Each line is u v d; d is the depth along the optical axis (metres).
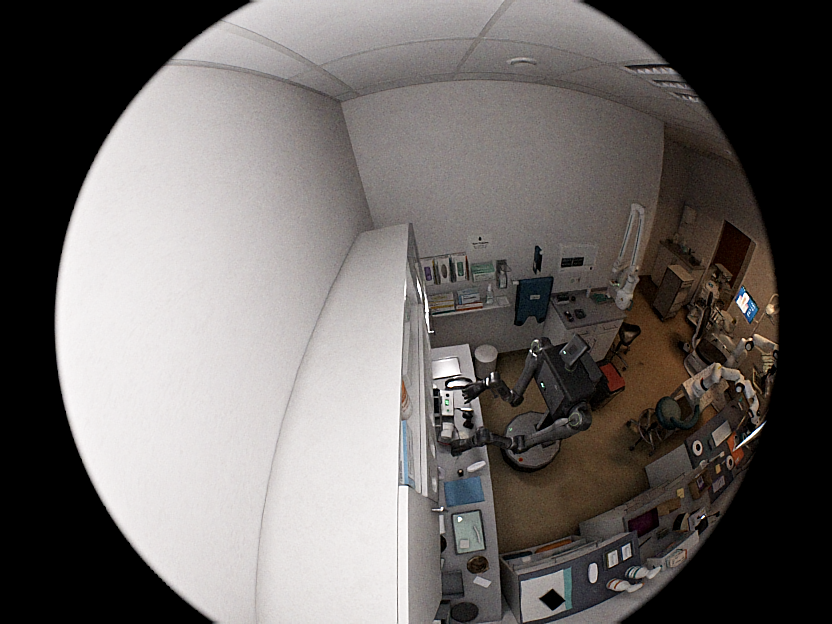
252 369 0.452
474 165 1.444
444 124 1.241
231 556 0.197
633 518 0.694
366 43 0.387
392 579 0.240
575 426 0.933
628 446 1.644
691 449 0.831
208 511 0.213
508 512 1.608
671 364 2.056
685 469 0.824
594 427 1.951
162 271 0.233
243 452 0.358
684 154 1.487
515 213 1.686
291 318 0.642
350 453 0.440
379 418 0.494
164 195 0.210
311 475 0.407
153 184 0.178
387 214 1.713
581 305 2.074
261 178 0.495
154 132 0.134
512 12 0.202
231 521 0.248
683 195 2.013
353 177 1.340
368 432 0.472
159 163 0.176
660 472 1.134
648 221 1.533
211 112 0.251
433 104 1.138
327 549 0.286
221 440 0.313
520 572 0.667
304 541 0.295
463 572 0.796
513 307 2.350
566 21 0.169
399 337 0.663
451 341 2.679
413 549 0.314
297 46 0.282
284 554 0.268
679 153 1.526
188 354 0.284
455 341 2.680
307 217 0.770
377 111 1.165
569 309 2.070
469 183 1.542
